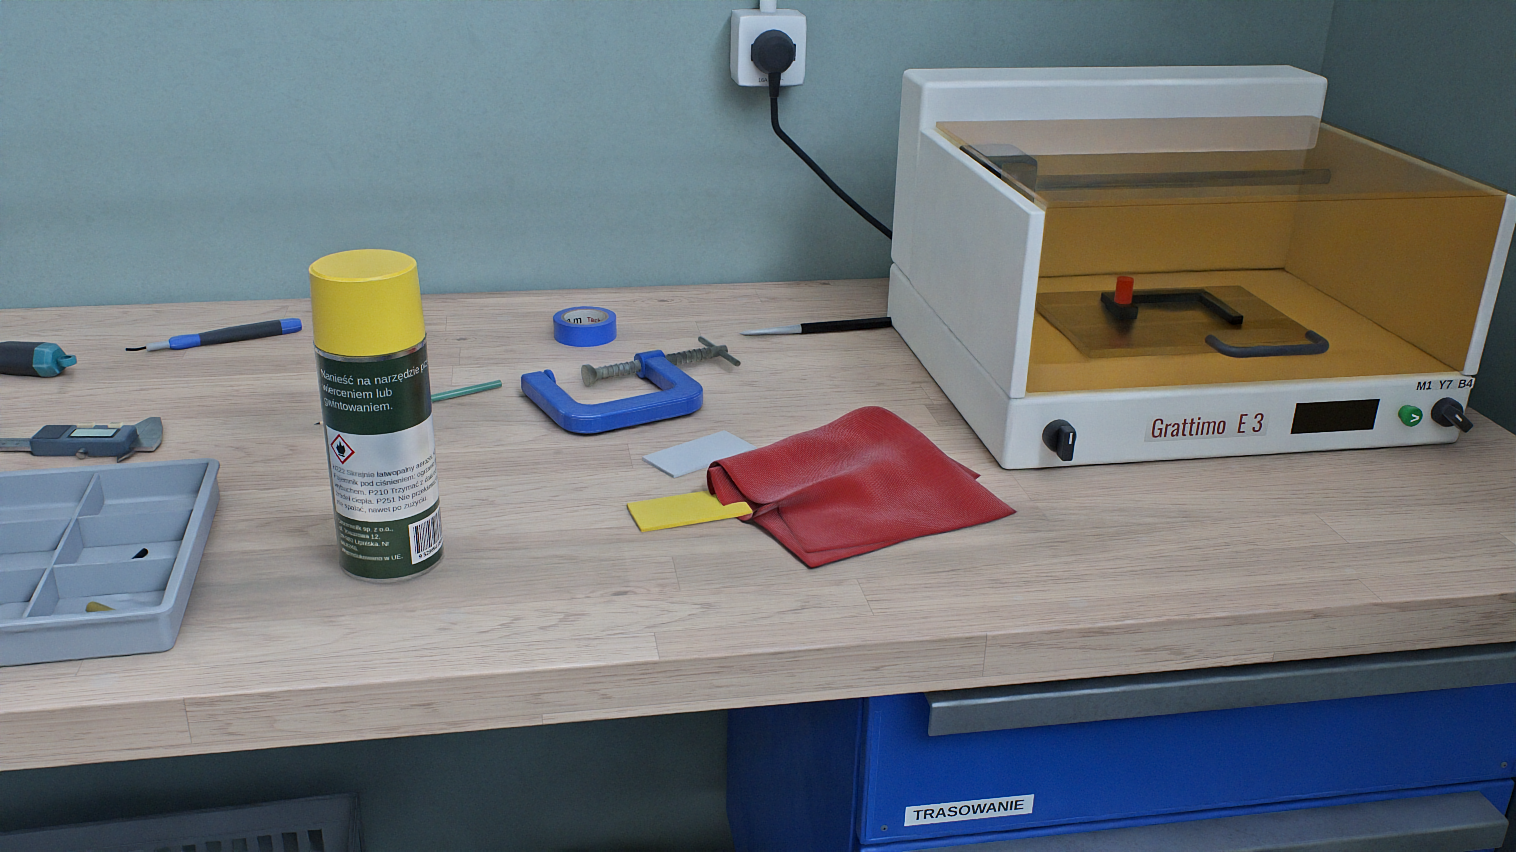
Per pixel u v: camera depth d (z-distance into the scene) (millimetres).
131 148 1286
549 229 1385
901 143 1249
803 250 1441
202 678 770
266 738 774
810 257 1445
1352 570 907
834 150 1402
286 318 1271
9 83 1246
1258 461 1058
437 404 1127
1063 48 1399
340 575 876
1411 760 982
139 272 1334
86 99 1262
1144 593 875
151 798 1579
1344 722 956
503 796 1661
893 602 859
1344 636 878
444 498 975
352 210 1344
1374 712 957
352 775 1612
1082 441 1032
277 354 1222
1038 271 969
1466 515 983
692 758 1686
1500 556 929
